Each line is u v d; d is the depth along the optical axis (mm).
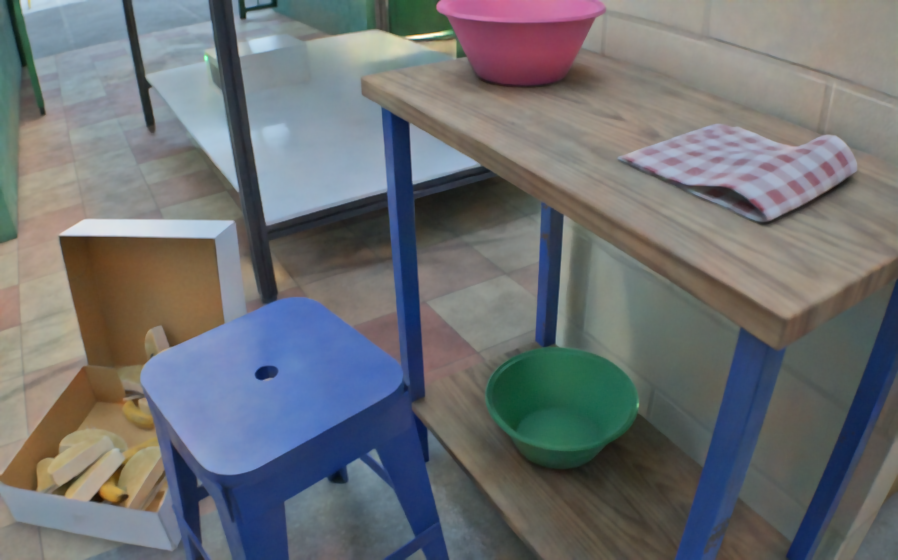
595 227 614
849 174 630
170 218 2284
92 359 1490
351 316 1772
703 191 619
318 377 888
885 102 687
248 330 978
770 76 814
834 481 813
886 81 678
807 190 593
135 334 1542
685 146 699
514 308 1780
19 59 4462
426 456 1337
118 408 1487
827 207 595
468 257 2000
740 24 827
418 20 4111
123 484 1245
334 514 1242
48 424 1325
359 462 1351
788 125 777
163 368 908
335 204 1798
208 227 1366
